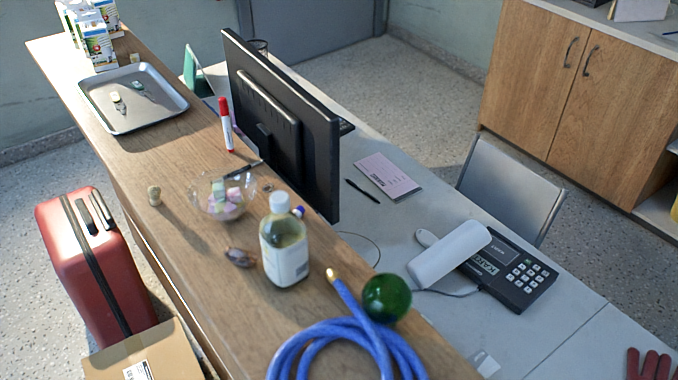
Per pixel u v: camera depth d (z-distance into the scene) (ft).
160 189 3.331
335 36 11.647
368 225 4.378
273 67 3.787
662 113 6.670
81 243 5.219
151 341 5.280
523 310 3.688
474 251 3.798
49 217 5.494
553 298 3.835
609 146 7.466
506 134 8.954
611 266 7.221
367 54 11.756
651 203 7.751
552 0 7.355
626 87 6.912
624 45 6.707
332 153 3.470
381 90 10.617
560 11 7.194
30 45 4.998
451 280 3.953
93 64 4.569
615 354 3.498
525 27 7.786
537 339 3.580
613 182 7.652
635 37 6.524
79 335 6.366
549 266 4.060
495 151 4.841
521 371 3.403
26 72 8.191
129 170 3.625
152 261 6.284
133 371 5.034
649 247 7.486
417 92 10.568
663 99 6.588
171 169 3.636
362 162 4.959
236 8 9.823
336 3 11.159
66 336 6.355
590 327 3.653
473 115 9.964
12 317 6.551
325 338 2.596
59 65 4.714
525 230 4.773
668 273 7.135
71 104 4.240
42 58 4.809
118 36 5.134
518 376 3.377
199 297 2.833
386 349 2.462
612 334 3.612
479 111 9.247
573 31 7.194
